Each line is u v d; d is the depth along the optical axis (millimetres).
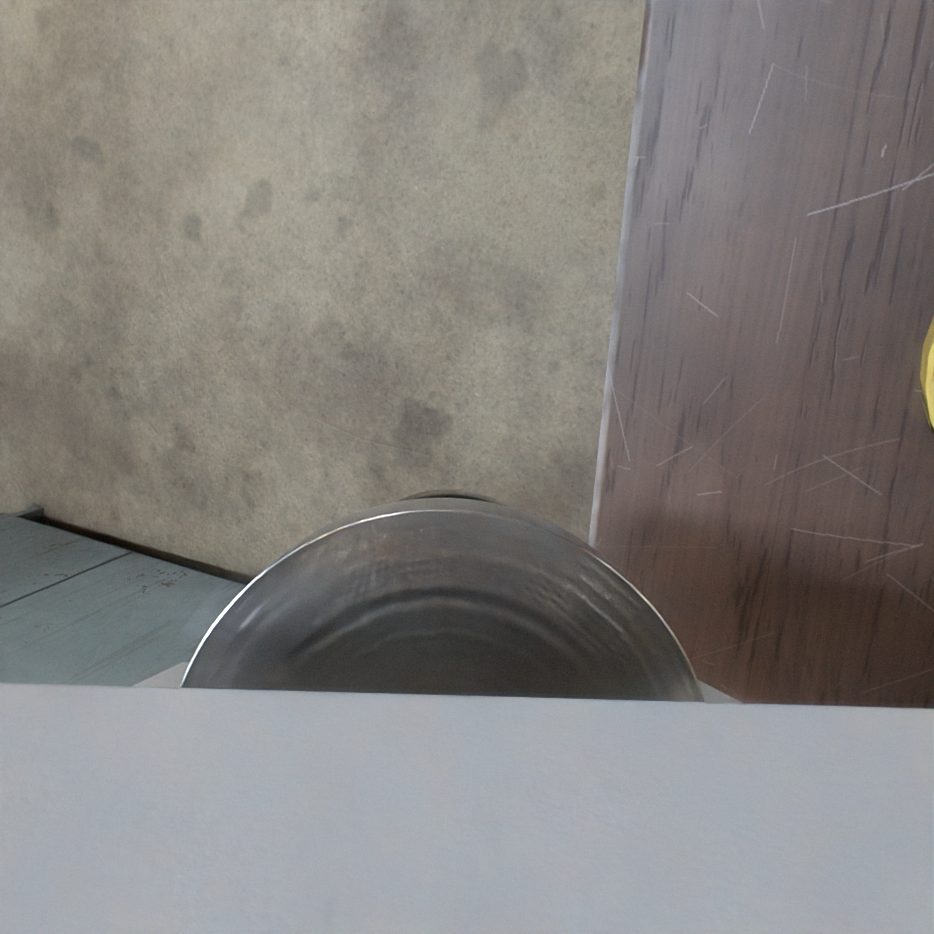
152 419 1335
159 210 1210
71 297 1346
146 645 1034
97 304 1322
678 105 178
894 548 182
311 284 1120
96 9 1165
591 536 216
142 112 1176
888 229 166
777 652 200
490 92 936
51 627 1066
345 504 1196
